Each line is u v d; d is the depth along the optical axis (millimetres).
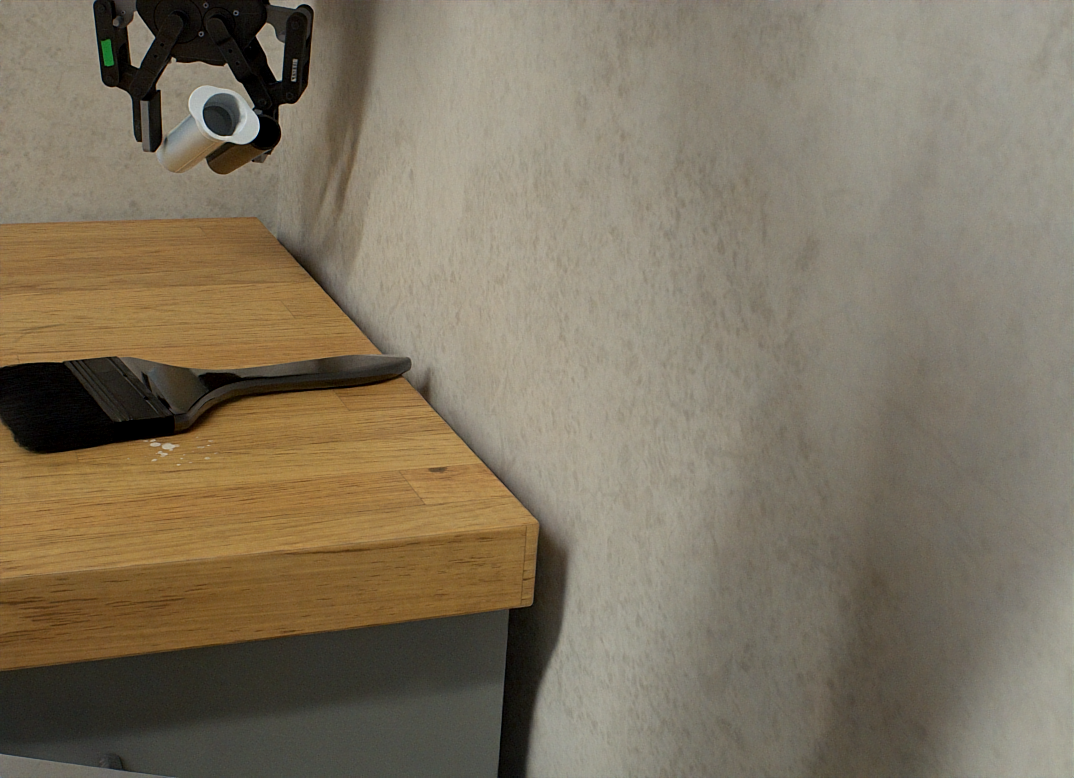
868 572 481
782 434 523
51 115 1088
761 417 535
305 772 696
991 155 412
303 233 1122
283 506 661
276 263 1046
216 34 883
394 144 902
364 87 953
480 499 692
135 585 596
